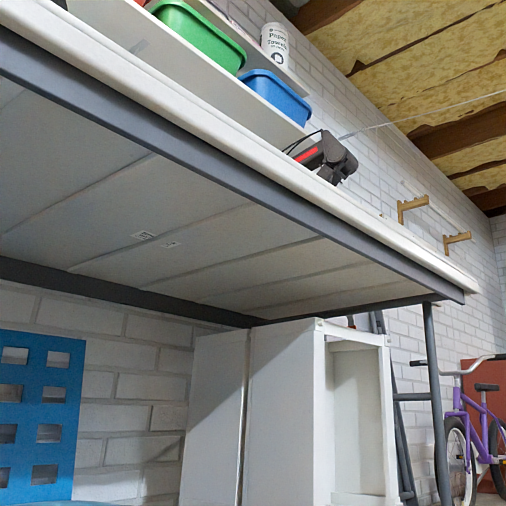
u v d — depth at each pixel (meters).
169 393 1.299
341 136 2.378
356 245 0.830
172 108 0.519
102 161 0.639
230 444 0.993
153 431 1.237
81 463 1.072
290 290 1.263
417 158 3.402
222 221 0.805
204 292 1.279
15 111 0.536
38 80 0.427
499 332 3.996
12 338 1.014
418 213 3.151
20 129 0.569
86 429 1.099
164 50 1.320
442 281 1.127
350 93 2.742
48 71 0.437
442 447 1.066
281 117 1.612
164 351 1.318
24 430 0.958
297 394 0.924
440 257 1.083
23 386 0.991
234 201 0.755
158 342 1.312
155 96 0.502
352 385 1.191
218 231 0.873
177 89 0.532
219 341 1.120
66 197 0.740
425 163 3.531
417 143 3.815
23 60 0.420
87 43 0.449
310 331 0.954
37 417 0.987
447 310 3.146
